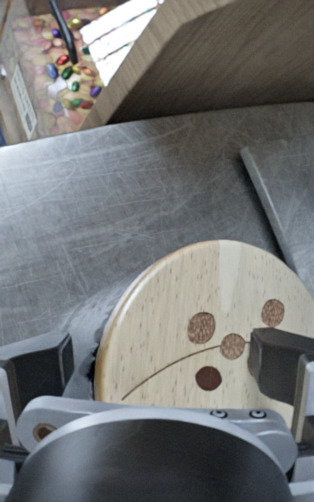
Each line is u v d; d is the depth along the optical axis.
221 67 0.290
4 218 0.227
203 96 0.336
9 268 0.222
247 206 0.303
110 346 0.145
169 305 0.158
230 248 0.177
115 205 0.258
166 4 0.218
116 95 0.295
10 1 0.514
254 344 0.155
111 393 0.140
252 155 0.297
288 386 0.135
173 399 0.149
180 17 0.214
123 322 0.149
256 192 0.311
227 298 0.170
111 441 0.058
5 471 0.081
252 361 0.158
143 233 0.261
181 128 0.296
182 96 0.321
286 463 0.068
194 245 0.171
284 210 0.297
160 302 0.157
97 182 0.257
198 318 0.163
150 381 0.147
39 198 0.239
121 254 0.252
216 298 0.168
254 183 0.301
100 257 0.246
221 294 0.169
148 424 0.062
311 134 0.339
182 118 0.300
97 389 0.143
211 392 0.156
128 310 0.151
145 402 0.144
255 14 0.224
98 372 0.144
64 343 0.158
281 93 0.393
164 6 0.220
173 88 0.300
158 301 0.157
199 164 0.294
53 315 0.225
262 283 0.180
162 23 0.227
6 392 0.096
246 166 0.303
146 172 0.274
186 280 0.164
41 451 0.064
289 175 0.310
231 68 0.297
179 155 0.289
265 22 0.238
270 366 0.140
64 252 0.237
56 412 0.074
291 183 0.308
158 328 0.154
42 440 0.070
